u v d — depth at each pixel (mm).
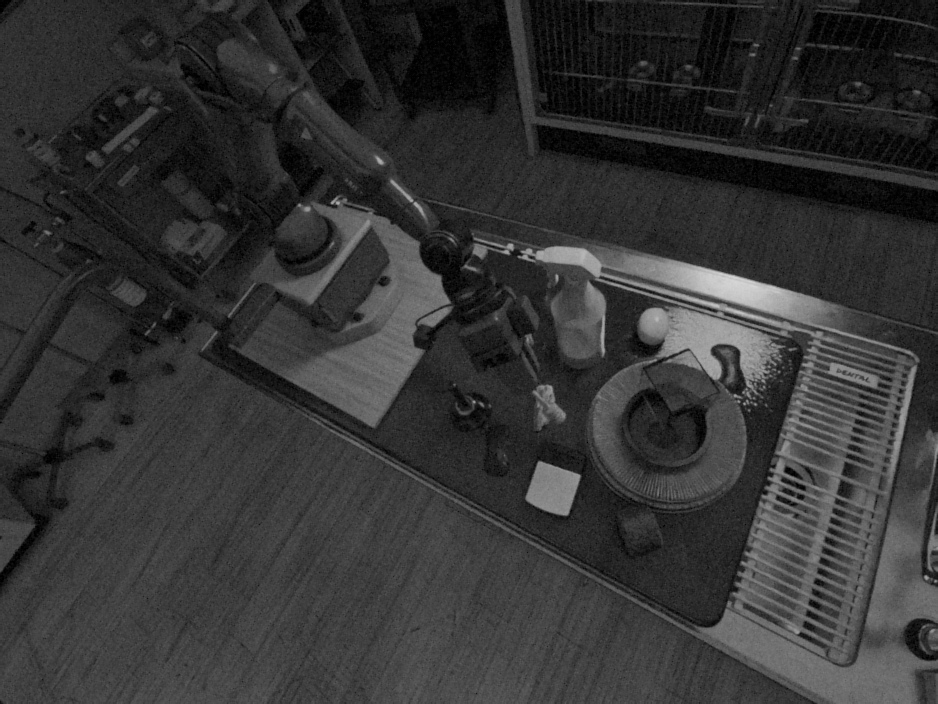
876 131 1731
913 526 635
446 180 2538
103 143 1871
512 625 1492
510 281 958
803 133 1677
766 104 1669
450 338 928
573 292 661
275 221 739
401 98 2689
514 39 1930
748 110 1718
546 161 2425
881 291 1701
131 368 2450
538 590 1521
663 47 2246
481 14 3263
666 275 912
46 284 2110
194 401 2240
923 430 686
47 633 1860
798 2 1348
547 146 2438
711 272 888
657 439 745
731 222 1990
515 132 2589
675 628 1385
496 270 979
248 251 2661
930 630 557
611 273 961
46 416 2295
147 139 1849
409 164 2676
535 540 745
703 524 675
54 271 1988
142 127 1851
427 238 461
